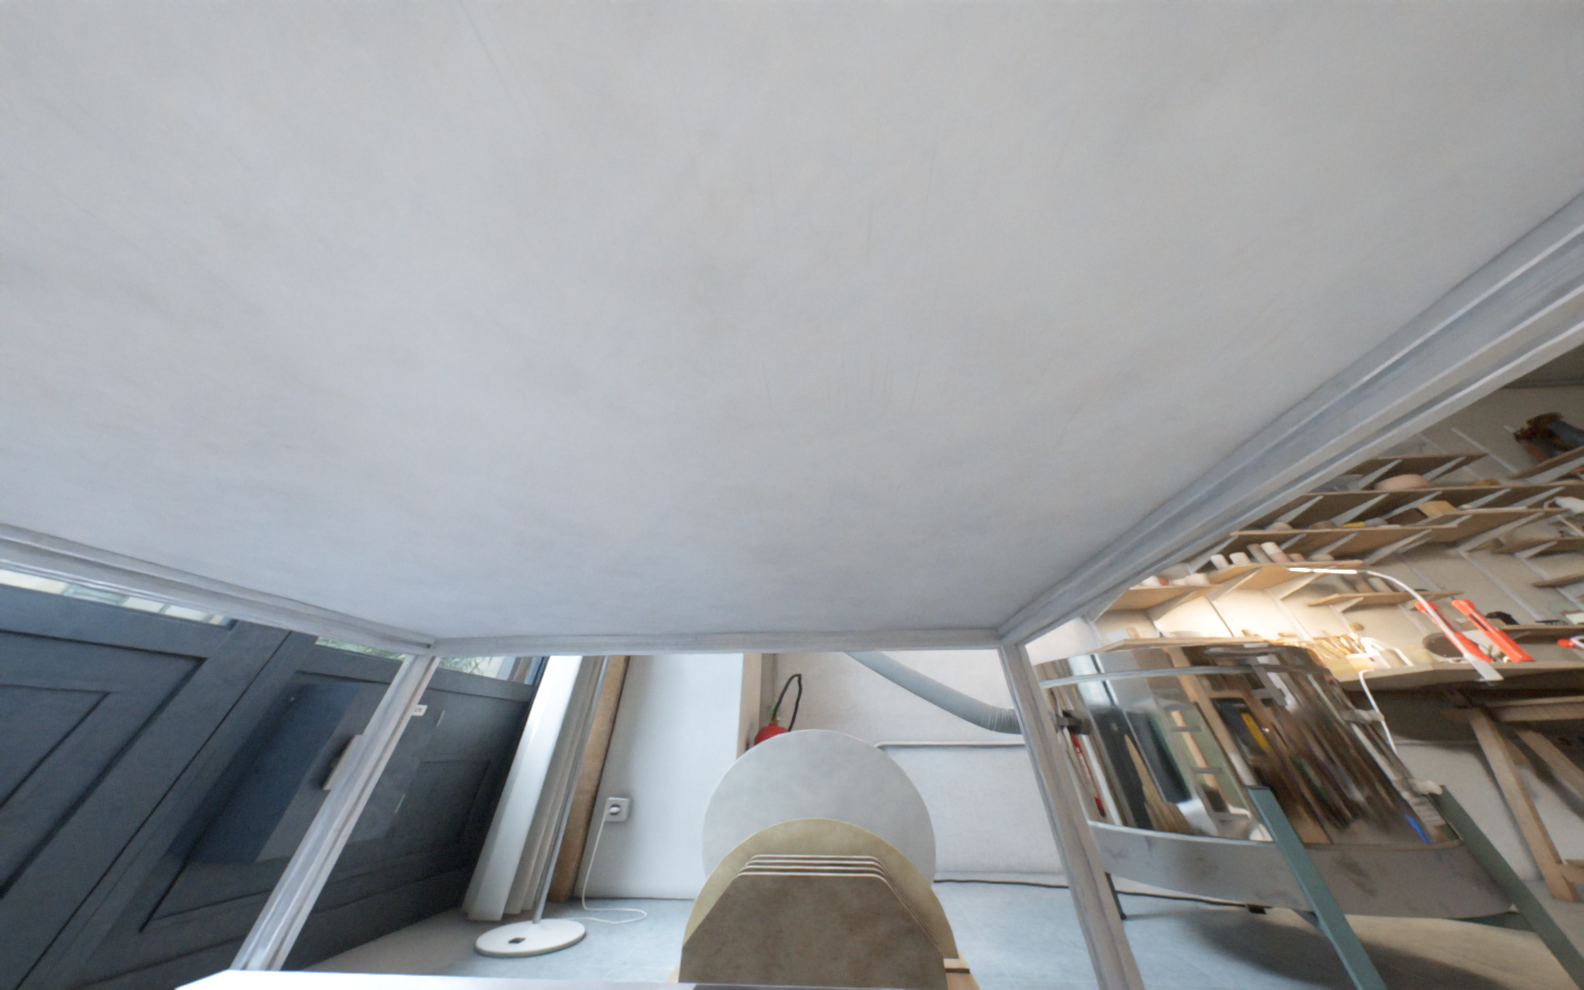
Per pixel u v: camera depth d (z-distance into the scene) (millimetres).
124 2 136
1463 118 162
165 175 177
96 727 812
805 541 495
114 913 807
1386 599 2403
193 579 581
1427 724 2113
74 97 156
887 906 758
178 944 894
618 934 1271
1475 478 2983
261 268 211
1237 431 323
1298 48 145
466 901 1389
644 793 1771
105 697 821
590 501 413
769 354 258
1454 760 2017
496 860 1399
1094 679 1367
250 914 1003
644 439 330
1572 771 1692
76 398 289
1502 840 1834
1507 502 2595
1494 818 1880
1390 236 199
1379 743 1136
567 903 1524
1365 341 251
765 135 166
